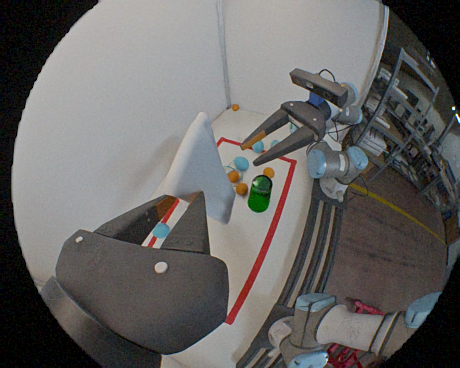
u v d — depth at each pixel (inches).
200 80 21.34
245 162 21.92
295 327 6.24
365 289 31.59
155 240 17.59
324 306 6.07
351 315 3.85
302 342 4.66
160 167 21.88
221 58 22.64
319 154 13.34
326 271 13.48
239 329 11.02
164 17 6.88
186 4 7.02
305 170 23.32
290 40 14.99
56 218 4.92
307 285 12.89
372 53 8.07
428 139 34.14
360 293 31.34
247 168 22.52
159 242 17.47
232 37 17.98
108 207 13.40
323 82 6.36
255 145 24.20
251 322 11.58
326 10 6.07
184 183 5.86
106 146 11.06
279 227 18.41
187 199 6.19
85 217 9.61
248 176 23.03
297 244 16.95
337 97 5.94
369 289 30.83
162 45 10.46
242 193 19.88
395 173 62.86
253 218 19.29
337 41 10.68
